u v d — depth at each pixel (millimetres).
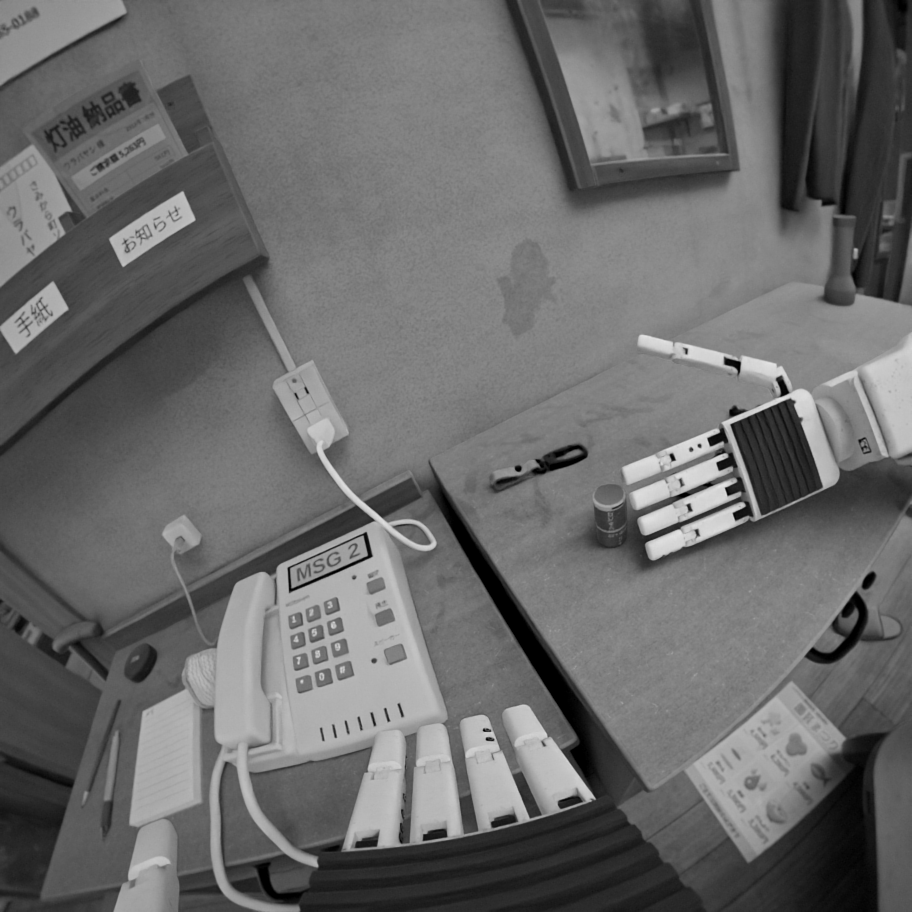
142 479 367
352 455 468
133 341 281
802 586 197
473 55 284
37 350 210
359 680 267
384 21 237
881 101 388
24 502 299
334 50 240
